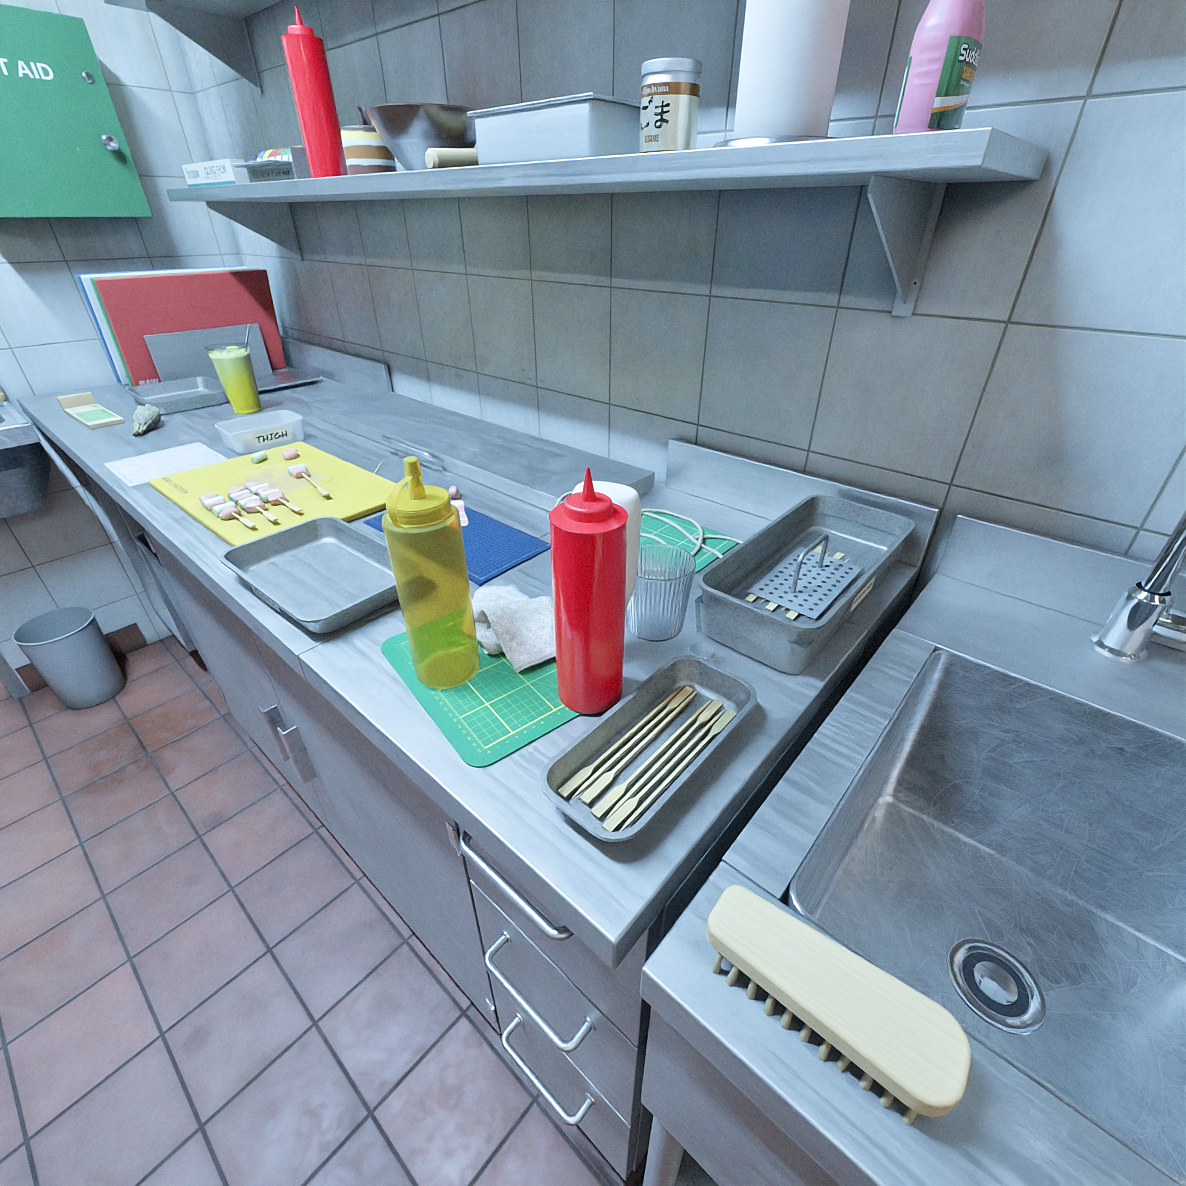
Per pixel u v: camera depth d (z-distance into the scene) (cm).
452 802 50.7
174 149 167.8
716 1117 45.5
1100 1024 58.1
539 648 64.4
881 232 59.1
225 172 130.8
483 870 54.4
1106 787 61.6
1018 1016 58.7
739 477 96.3
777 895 42.9
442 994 115.2
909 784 77.8
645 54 81.1
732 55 74.2
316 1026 110.6
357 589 77.9
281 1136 97.4
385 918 127.6
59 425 139.1
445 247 123.4
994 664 65.0
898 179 57.1
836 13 55.3
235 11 131.5
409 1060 106.2
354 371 165.8
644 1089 54.0
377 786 84.9
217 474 109.0
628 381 105.9
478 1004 100.5
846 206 72.7
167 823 147.6
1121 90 54.5
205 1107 100.6
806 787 51.0
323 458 116.2
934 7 49.9
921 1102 30.0
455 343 134.2
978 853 73.7
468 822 50.1
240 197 121.6
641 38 80.6
